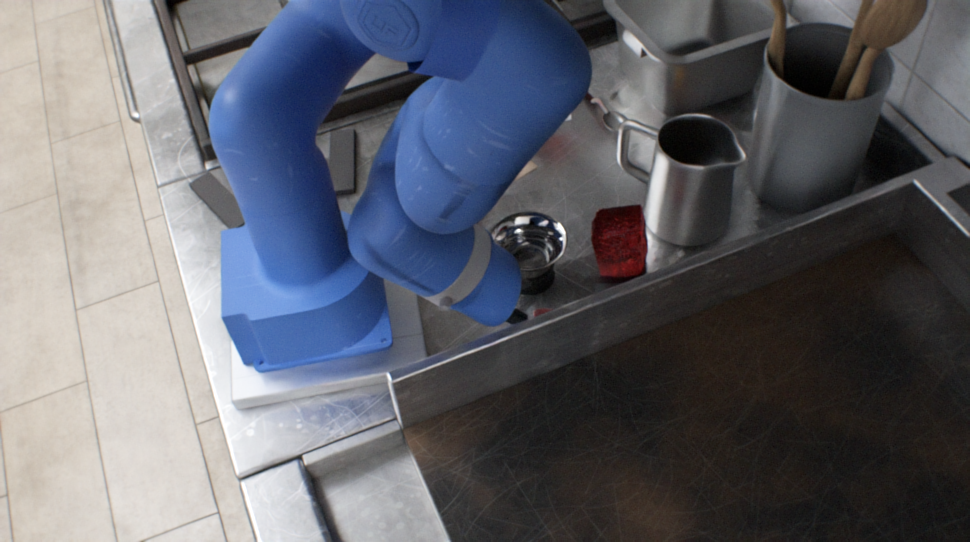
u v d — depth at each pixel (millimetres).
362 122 1095
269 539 767
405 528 797
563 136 1060
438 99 616
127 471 1829
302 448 821
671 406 827
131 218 2283
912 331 861
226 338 904
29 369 2003
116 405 1931
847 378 833
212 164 1065
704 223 919
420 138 639
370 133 1082
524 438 815
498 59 545
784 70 951
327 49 724
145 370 1985
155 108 1138
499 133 586
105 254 2210
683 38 1149
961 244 850
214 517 1756
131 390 1954
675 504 767
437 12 537
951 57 874
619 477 786
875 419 805
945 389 819
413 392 796
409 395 796
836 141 877
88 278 2164
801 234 869
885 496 758
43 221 2296
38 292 2146
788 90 855
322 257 797
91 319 2084
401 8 534
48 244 2244
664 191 906
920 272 906
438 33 531
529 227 917
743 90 1079
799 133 882
